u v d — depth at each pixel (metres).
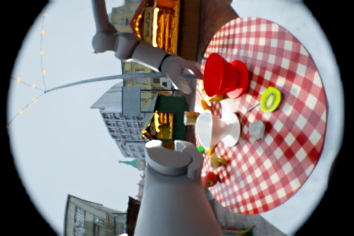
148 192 0.070
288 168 0.078
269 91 0.131
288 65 0.084
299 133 0.072
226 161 0.282
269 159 0.127
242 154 0.215
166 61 0.250
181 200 0.054
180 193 0.062
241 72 0.195
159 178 0.084
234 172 0.234
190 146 0.145
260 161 0.150
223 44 0.289
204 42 3.070
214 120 0.230
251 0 0.142
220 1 1.390
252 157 0.177
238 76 0.202
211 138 0.214
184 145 0.150
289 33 0.055
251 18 0.126
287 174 0.076
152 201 0.056
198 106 0.641
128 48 0.209
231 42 0.240
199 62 3.859
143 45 0.216
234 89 0.228
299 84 0.070
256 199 0.122
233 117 0.256
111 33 0.177
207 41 2.792
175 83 0.280
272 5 0.080
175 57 0.236
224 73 0.174
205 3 2.237
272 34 0.093
